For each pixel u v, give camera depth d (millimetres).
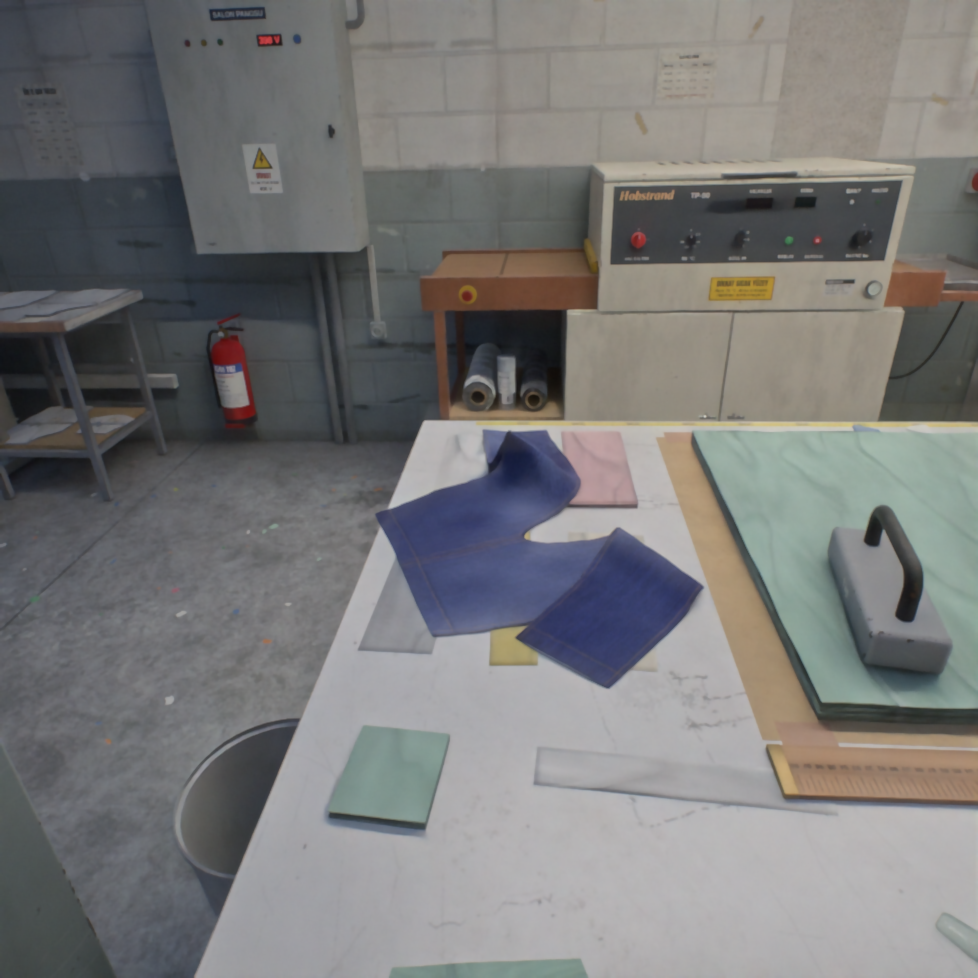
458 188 2822
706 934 464
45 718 1809
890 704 612
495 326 3074
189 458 3248
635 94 2624
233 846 1241
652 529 929
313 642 2052
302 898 493
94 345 3250
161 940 1302
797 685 666
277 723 1233
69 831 1512
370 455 3226
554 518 962
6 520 2761
